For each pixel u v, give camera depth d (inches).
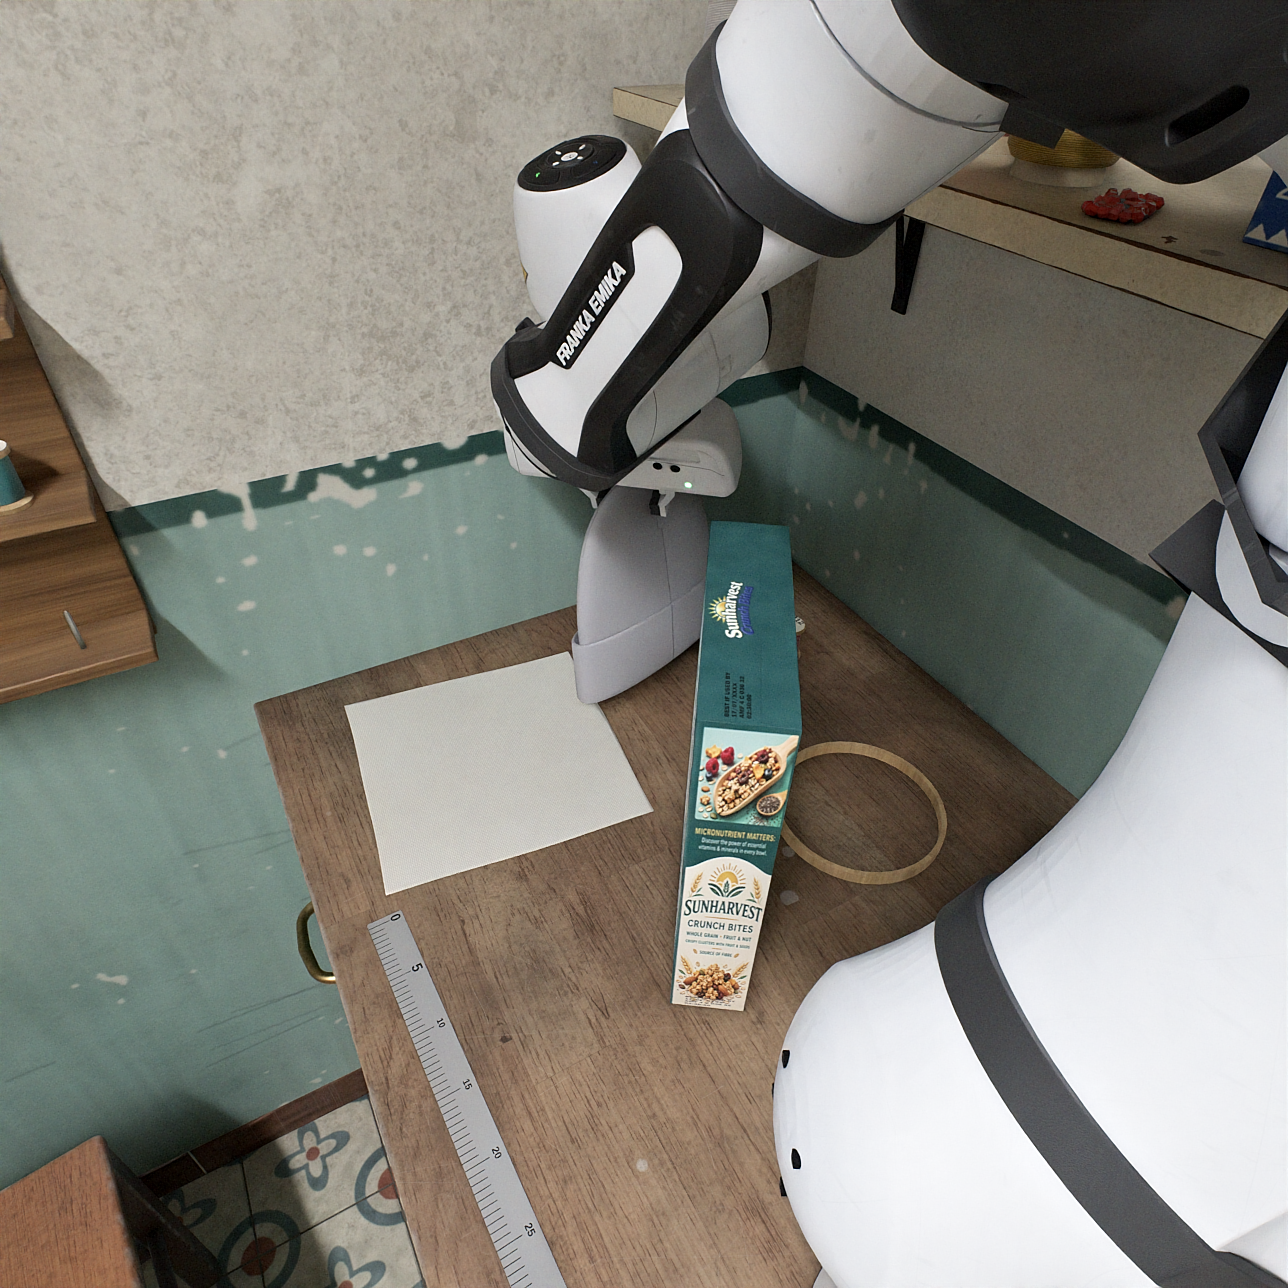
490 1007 24.86
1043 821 30.67
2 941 34.88
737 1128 22.52
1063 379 27.19
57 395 24.84
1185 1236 7.38
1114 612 28.06
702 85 12.30
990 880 10.36
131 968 39.24
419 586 34.88
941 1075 8.63
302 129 24.04
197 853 37.24
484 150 26.67
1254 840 6.70
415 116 25.22
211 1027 44.39
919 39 6.85
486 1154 21.84
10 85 20.66
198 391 26.62
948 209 16.99
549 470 19.96
